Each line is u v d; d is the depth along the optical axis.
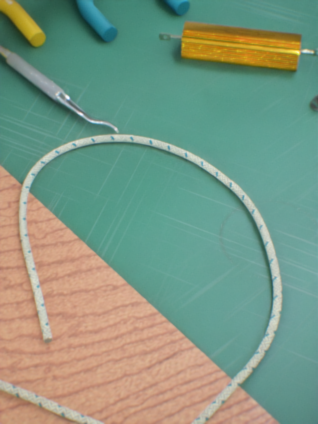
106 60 0.673
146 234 0.553
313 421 0.464
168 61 0.673
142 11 0.717
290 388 0.478
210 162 0.597
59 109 0.635
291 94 0.646
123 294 0.519
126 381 0.479
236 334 0.502
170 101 0.641
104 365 0.485
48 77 0.659
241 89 0.650
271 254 0.535
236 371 0.485
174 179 0.586
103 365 0.485
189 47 0.668
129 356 0.489
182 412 0.466
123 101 0.641
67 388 0.476
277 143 0.610
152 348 0.493
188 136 0.615
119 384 0.477
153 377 0.480
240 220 0.561
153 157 0.601
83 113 0.621
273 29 0.701
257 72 0.664
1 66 0.668
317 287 0.525
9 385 0.471
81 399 0.471
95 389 0.475
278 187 0.581
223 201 0.573
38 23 0.706
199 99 0.642
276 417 0.466
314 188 0.581
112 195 0.576
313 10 0.718
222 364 0.488
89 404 0.469
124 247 0.546
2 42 0.689
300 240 0.550
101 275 0.528
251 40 0.656
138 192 0.578
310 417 0.466
